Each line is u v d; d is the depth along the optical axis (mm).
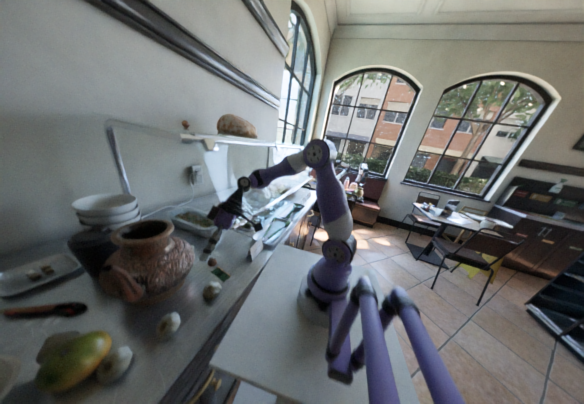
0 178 425
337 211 333
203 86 870
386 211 3302
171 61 705
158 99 699
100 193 611
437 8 1953
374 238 2699
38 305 365
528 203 2526
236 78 1037
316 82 2779
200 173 963
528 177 2450
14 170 440
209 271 530
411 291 1728
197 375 430
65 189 531
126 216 521
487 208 2741
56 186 512
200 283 484
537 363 1254
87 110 528
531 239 2279
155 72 664
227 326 522
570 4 1666
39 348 303
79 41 479
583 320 1347
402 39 2399
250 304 421
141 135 678
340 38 2628
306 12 1802
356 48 2605
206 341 366
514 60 2124
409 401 302
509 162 2532
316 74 2740
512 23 1975
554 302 1638
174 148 818
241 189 414
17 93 415
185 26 718
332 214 337
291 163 362
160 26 622
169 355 326
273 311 415
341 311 355
